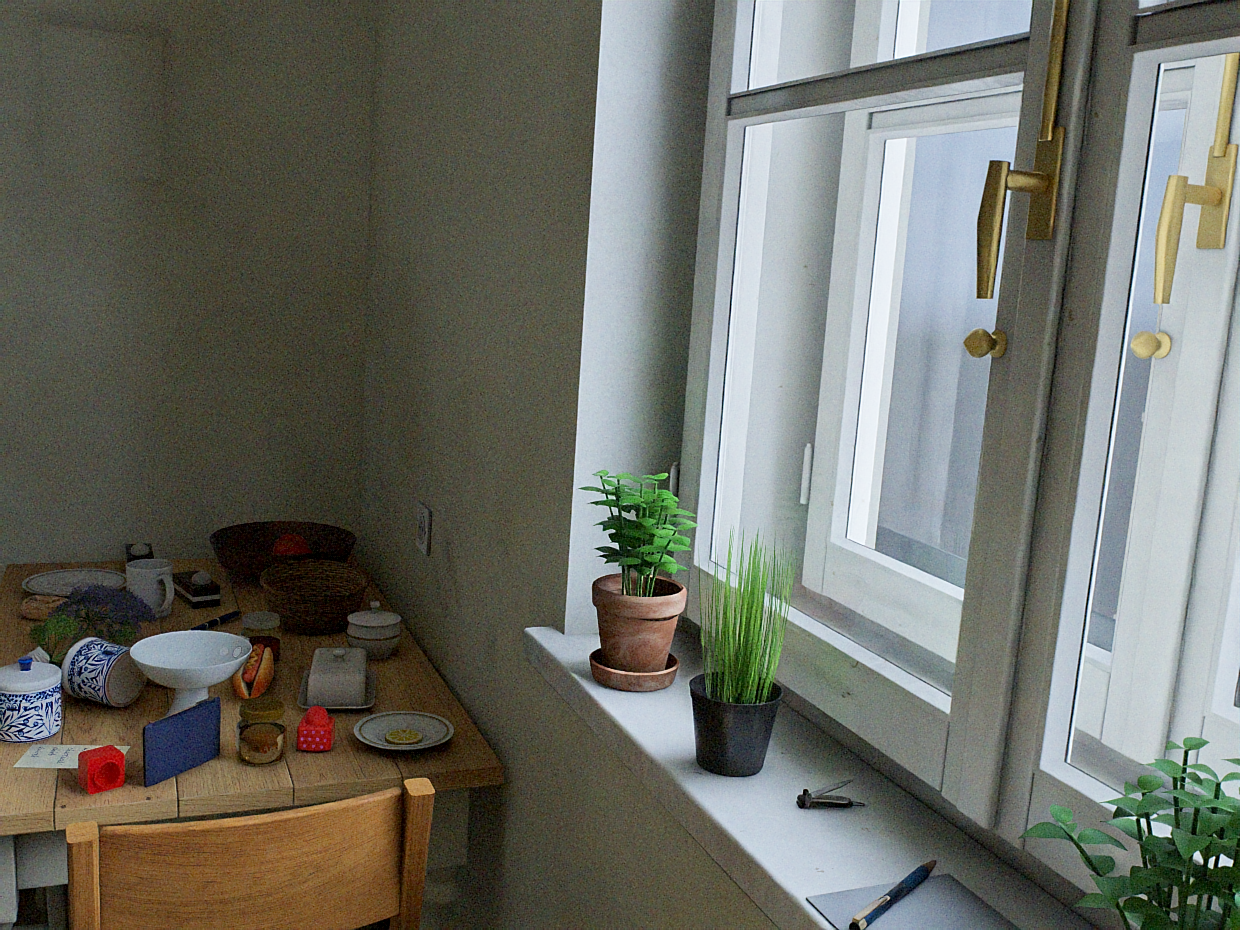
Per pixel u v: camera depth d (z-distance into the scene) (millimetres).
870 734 1112
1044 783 902
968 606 982
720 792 1093
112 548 2631
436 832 1722
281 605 2175
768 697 1153
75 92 2442
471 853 1937
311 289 2689
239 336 2649
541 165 1599
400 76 2402
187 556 2693
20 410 2512
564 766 1527
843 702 1154
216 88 2540
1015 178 857
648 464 1524
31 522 2559
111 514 2617
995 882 961
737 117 1350
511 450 1727
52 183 2457
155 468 2634
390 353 2499
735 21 1355
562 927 1537
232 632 2178
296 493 2759
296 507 2765
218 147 2563
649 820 1281
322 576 2389
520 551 1691
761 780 1125
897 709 1073
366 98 2658
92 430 2572
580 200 1464
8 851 1506
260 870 1245
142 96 2490
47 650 1964
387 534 2535
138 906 1209
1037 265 887
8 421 2507
